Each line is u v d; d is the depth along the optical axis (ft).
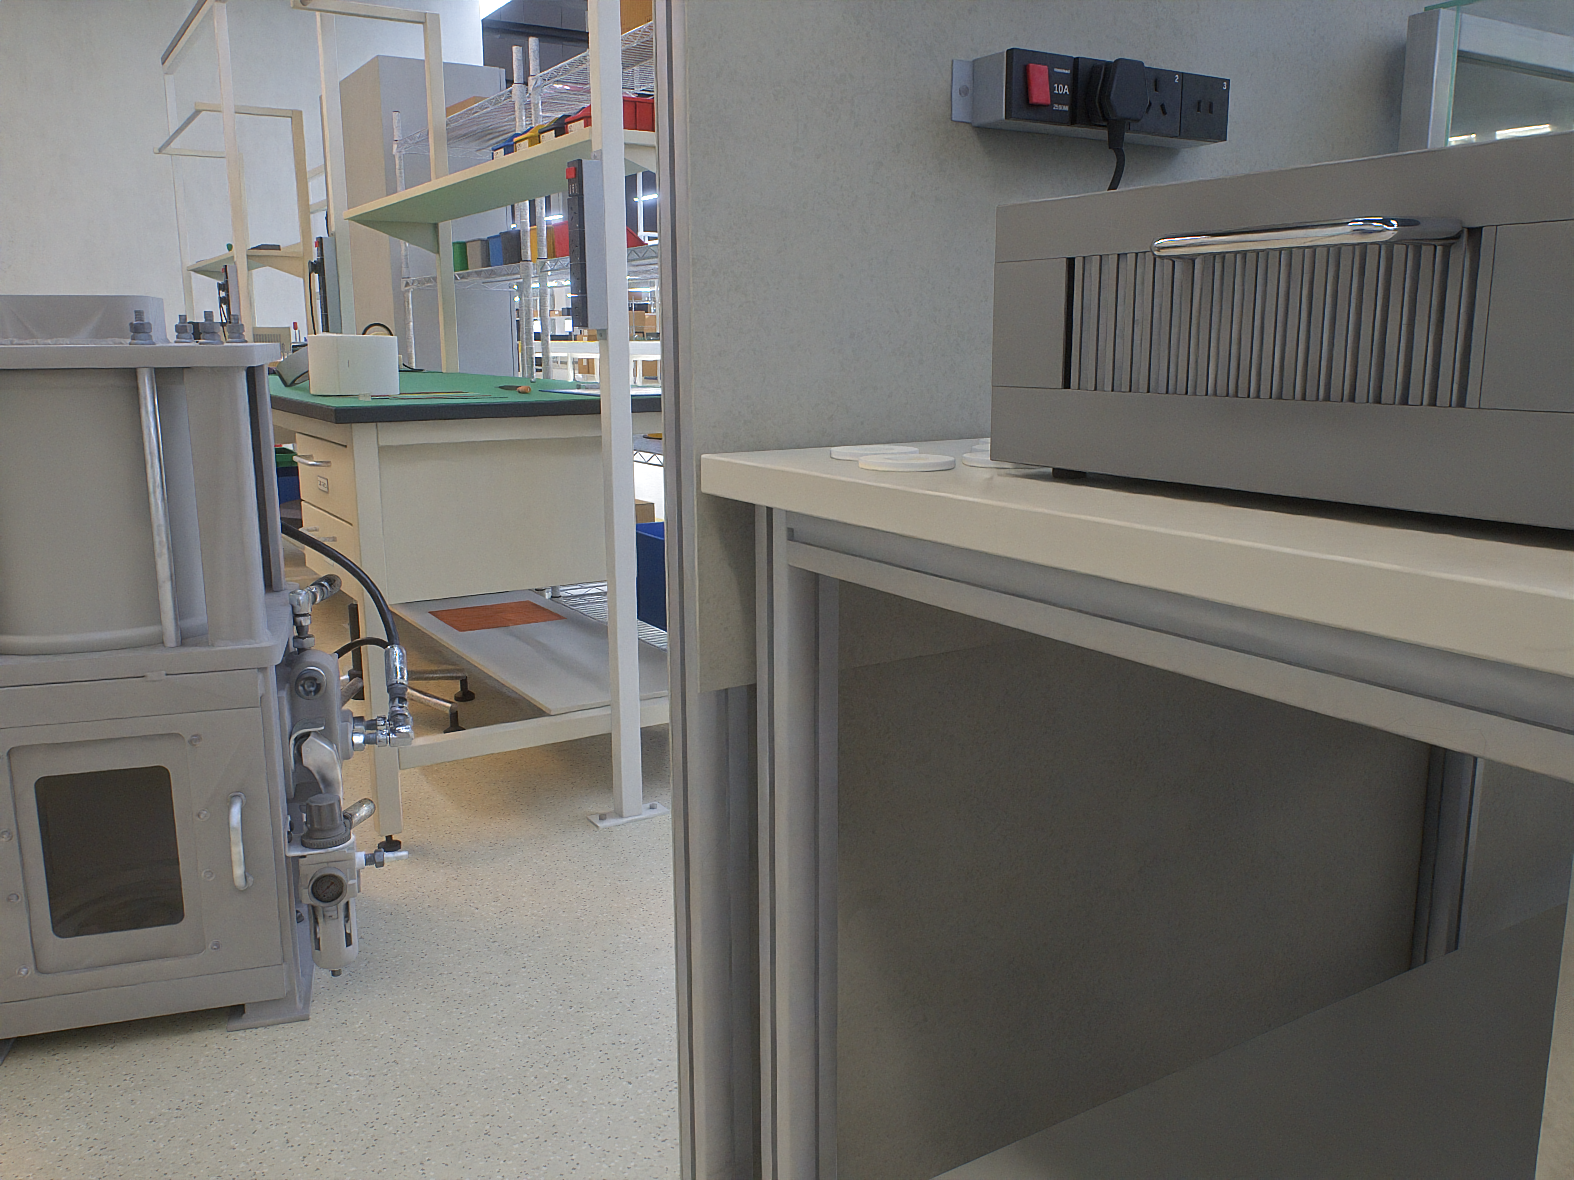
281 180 25.738
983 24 2.923
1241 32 3.362
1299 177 1.678
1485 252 1.482
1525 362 1.457
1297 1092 3.651
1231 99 3.382
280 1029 5.293
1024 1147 3.409
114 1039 5.222
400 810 7.098
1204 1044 4.222
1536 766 1.346
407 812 7.705
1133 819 3.855
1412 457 1.585
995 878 3.586
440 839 7.289
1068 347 2.097
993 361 2.222
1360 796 4.469
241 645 5.063
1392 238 1.481
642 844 7.206
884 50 2.795
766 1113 2.927
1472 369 1.509
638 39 9.468
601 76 6.748
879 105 2.810
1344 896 4.516
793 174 2.725
